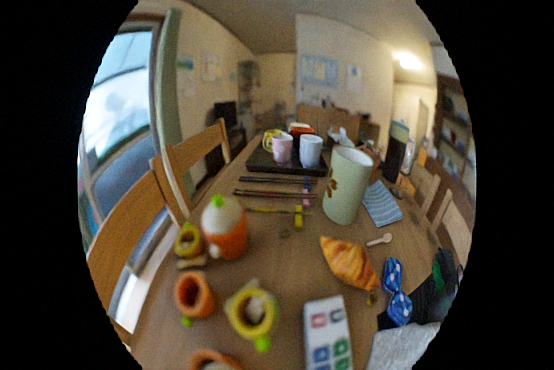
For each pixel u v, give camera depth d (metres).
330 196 0.243
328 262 0.170
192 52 0.956
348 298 0.123
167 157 0.281
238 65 2.374
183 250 0.142
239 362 0.063
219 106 1.689
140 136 0.594
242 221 0.161
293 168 0.382
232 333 0.093
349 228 0.228
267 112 4.202
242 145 2.439
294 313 0.121
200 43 1.020
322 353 0.062
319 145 0.364
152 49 0.348
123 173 0.421
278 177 0.387
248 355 0.073
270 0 0.867
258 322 0.096
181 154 0.352
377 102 1.617
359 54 1.298
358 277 0.122
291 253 0.196
